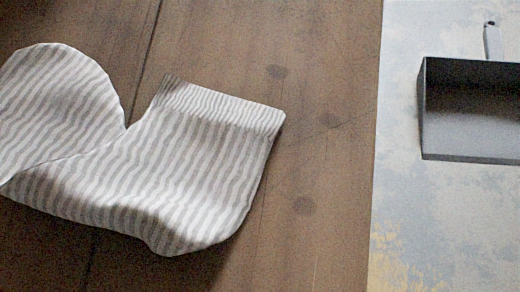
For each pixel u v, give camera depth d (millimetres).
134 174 438
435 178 1554
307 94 487
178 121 463
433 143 1595
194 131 461
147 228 409
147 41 506
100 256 422
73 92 469
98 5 519
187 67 495
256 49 505
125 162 441
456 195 1535
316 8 527
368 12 527
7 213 433
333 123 476
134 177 437
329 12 526
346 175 457
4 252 420
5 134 454
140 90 483
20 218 432
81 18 512
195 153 454
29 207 436
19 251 421
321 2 530
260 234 433
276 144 466
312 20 521
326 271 423
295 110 480
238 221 432
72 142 454
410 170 1561
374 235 1478
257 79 492
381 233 1482
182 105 469
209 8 522
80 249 424
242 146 455
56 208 418
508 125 1628
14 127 457
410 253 1462
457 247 1473
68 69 481
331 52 507
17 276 413
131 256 423
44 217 433
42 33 504
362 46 511
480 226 1500
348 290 418
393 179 1548
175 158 451
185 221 414
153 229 409
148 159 446
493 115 1641
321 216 441
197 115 465
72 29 507
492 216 1513
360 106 484
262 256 426
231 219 431
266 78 493
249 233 433
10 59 483
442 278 1437
